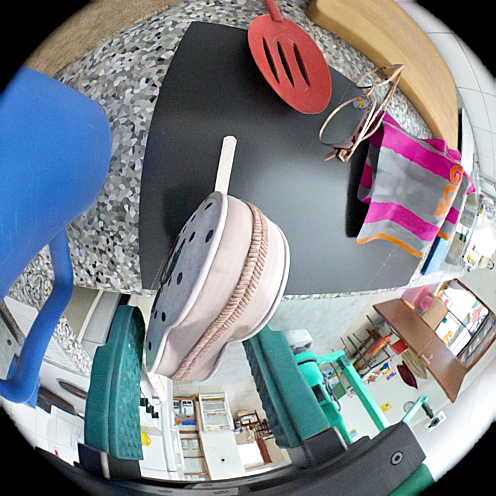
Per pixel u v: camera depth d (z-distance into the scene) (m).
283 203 0.146
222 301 0.052
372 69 0.095
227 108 0.100
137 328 0.070
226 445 1.634
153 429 0.524
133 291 0.146
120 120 0.082
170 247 0.137
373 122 0.120
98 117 0.063
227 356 0.498
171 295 0.060
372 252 0.211
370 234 0.180
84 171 0.063
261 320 0.060
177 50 0.066
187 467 1.100
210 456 1.390
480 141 0.170
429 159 0.115
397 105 0.120
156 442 0.597
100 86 0.060
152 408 0.443
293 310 0.465
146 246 0.130
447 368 1.017
